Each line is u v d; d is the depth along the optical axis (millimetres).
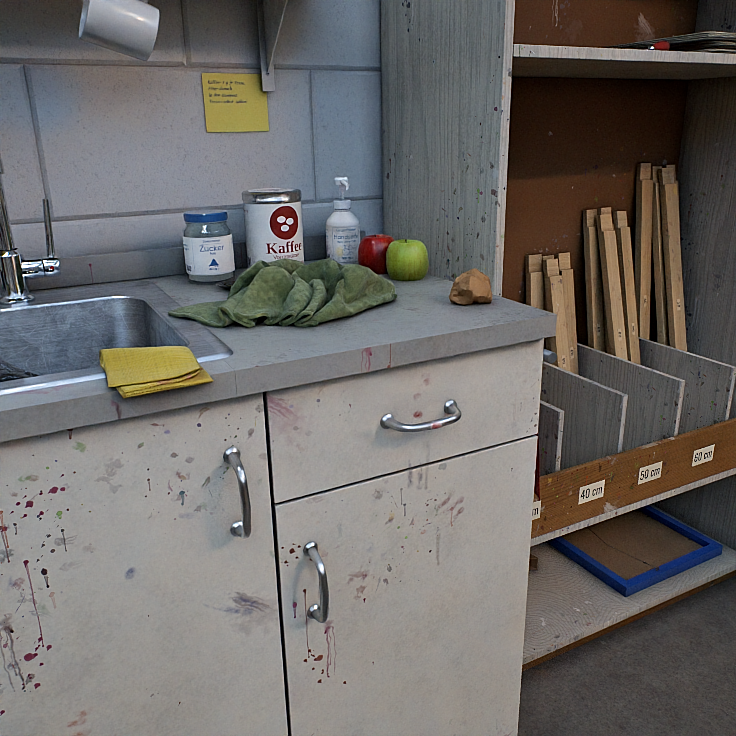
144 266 1267
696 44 1355
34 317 1083
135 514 796
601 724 1419
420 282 1201
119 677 846
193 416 795
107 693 845
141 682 863
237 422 823
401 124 1356
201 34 1227
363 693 1049
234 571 880
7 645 769
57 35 1128
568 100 1610
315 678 995
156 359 770
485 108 1125
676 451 1560
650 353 1798
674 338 1819
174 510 817
